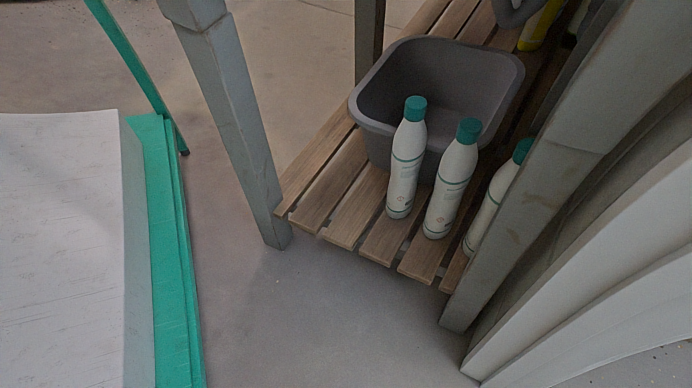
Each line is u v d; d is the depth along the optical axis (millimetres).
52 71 1358
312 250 958
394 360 801
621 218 320
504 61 850
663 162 299
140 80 947
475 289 649
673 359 797
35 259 664
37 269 653
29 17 1487
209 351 824
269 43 1473
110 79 1354
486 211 630
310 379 785
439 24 1206
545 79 1039
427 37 899
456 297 702
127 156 832
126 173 795
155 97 987
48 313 610
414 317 852
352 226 800
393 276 910
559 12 1141
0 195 738
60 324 599
